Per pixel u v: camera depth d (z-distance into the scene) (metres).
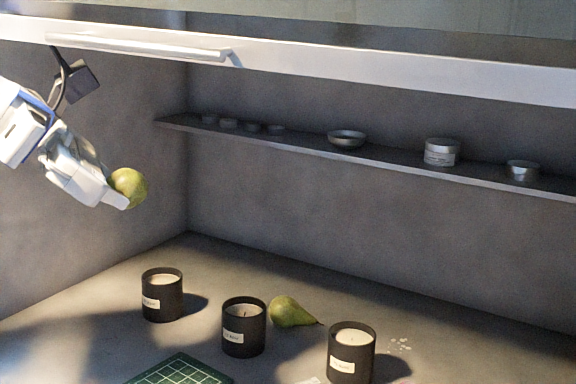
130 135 1.442
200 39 0.667
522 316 1.301
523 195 1.238
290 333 1.227
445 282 1.367
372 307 1.337
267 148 1.507
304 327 1.250
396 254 1.408
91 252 1.406
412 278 1.404
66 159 0.796
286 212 1.527
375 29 1.301
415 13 0.563
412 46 1.272
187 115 1.561
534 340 1.237
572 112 1.156
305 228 1.511
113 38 0.676
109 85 1.358
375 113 1.348
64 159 0.795
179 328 1.229
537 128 1.193
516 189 1.118
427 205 1.342
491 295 1.323
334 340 1.056
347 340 1.083
